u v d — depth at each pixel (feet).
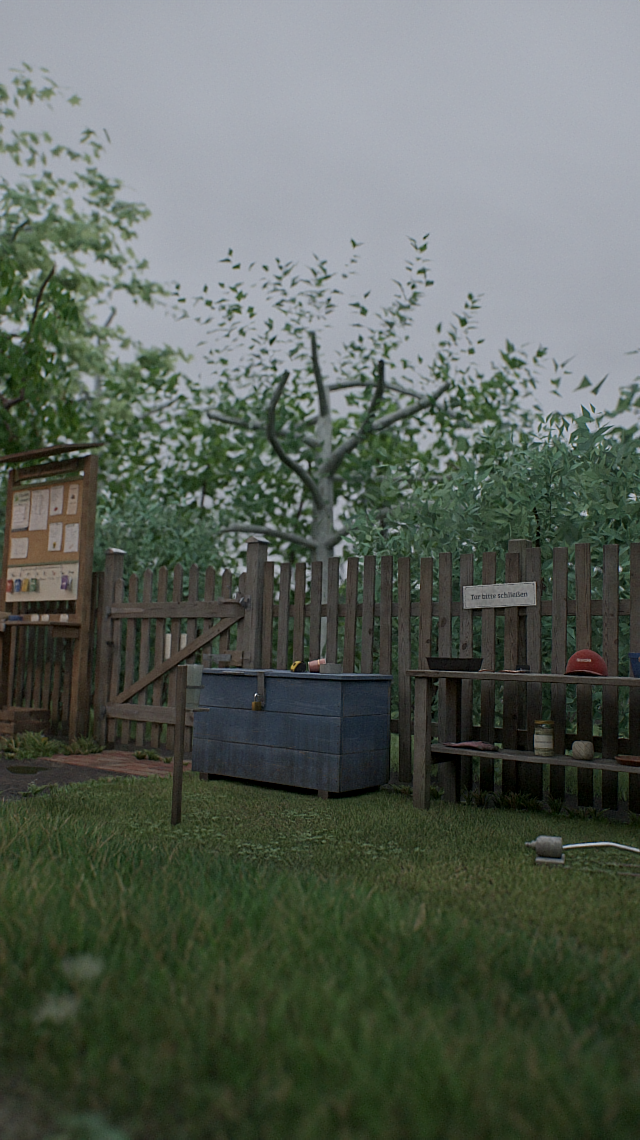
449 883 8.478
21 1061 4.590
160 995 5.183
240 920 6.431
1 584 20.965
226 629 16.813
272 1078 4.335
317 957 5.772
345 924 6.130
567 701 14.527
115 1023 5.055
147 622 18.282
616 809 11.971
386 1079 4.201
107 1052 4.471
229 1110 4.033
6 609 20.807
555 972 5.800
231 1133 3.924
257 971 5.771
